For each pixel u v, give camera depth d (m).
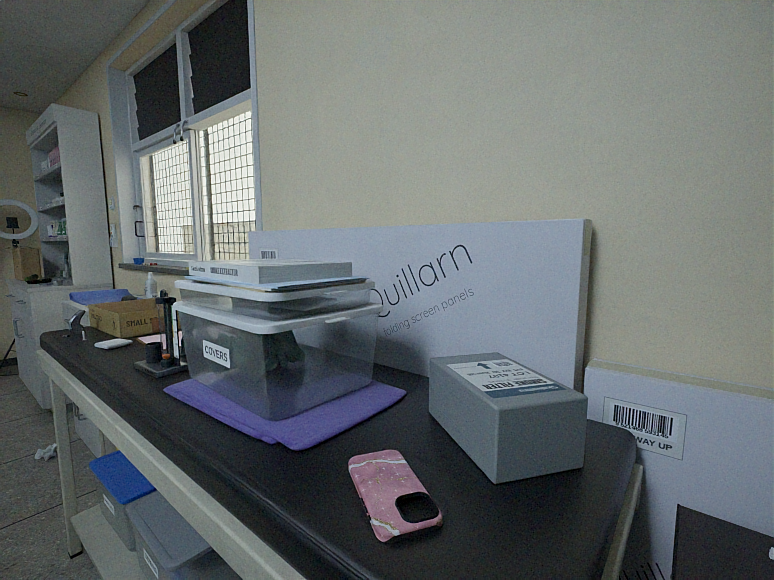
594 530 0.419
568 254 0.728
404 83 1.036
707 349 0.681
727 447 0.596
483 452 0.515
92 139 2.638
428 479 0.505
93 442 2.015
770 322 0.626
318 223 1.314
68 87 3.087
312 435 0.601
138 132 2.588
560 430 0.510
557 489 0.485
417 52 1.001
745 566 0.487
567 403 0.508
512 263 0.799
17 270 2.984
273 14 1.361
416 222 1.054
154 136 2.332
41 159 3.164
